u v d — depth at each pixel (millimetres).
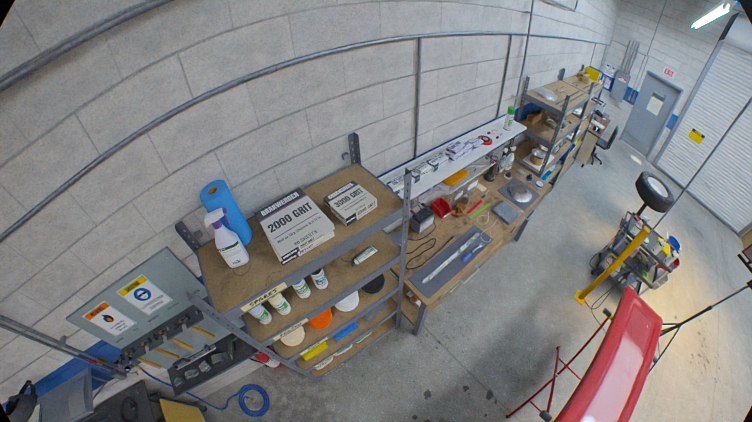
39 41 235
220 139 859
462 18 1172
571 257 2727
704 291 1907
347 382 2032
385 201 1161
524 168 2488
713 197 2806
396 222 2028
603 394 1012
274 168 1101
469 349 2173
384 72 1141
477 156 1698
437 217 2090
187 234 950
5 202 313
